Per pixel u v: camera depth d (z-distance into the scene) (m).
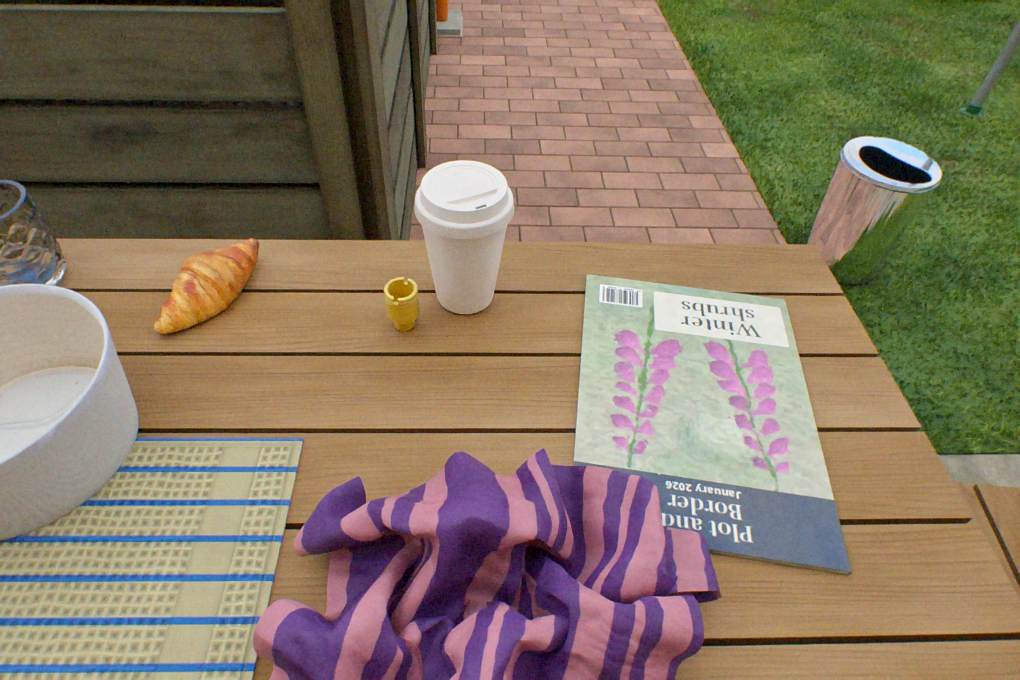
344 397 0.540
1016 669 0.404
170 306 0.574
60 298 0.499
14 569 0.428
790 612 0.426
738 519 0.466
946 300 1.744
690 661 0.403
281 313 0.606
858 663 0.405
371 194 1.196
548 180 2.097
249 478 0.481
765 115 2.444
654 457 0.501
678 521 0.464
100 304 0.608
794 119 2.432
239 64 1.010
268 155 1.130
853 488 0.492
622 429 0.519
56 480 0.429
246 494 0.471
